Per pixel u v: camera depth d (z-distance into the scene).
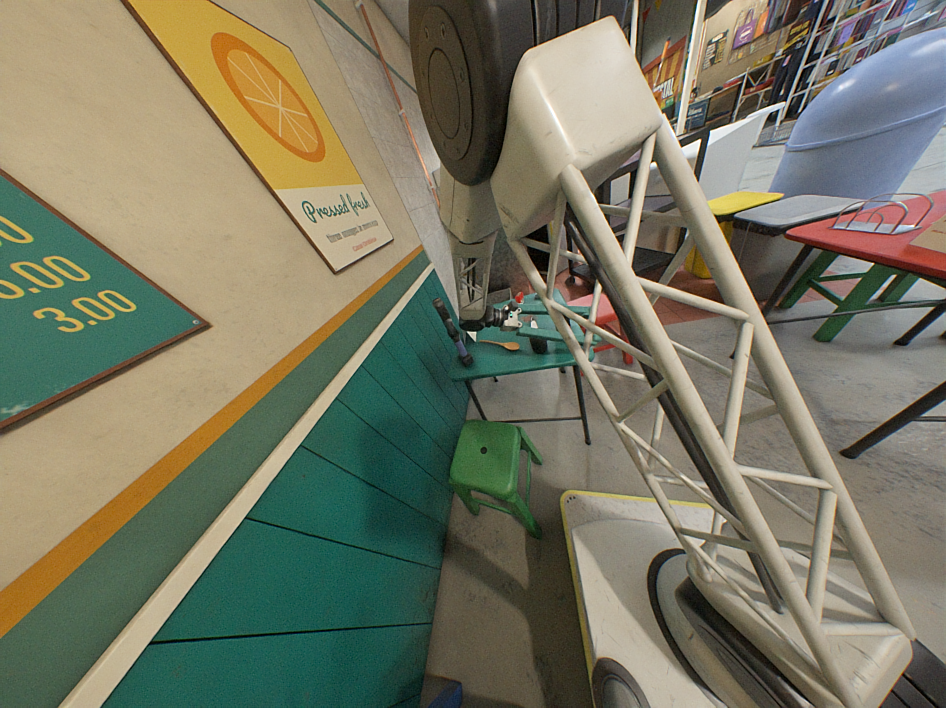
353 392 0.705
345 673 0.526
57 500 0.275
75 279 0.308
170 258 0.402
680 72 5.850
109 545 0.299
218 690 0.352
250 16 0.641
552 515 0.942
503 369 0.817
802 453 0.164
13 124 0.295
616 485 0.934
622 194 2.401
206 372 0.417
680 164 0.137
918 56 0.918
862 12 2.872
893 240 0.594
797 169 1.256
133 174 0.381
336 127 0.894
